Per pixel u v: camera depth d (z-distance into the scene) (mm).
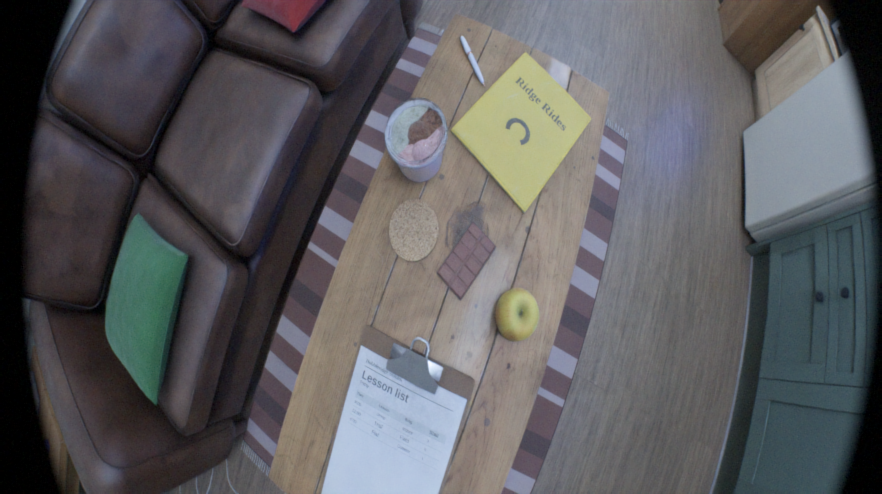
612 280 916
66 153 301
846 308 386
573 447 824
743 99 1091
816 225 551
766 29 874
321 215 950
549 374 861
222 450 626
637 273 919
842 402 332
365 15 647
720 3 1235
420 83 546
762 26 883
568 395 854
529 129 518
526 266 483
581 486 800
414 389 444
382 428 433
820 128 515
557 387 853
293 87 605
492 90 533
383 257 486
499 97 530
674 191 976
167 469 414
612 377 860
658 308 897
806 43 642
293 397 445
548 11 1126
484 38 568
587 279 911
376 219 497
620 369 864
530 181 499
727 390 833
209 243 546
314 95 623
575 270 916
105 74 348
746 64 1117
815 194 534
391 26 849
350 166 980
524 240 490
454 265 472
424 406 439
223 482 784
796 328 579
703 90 1080
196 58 597
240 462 803
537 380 451
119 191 473
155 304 411
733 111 1069
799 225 656
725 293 902
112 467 279
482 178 509
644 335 882
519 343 462
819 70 576
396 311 471
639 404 841
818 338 474
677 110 1048
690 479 780
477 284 478
